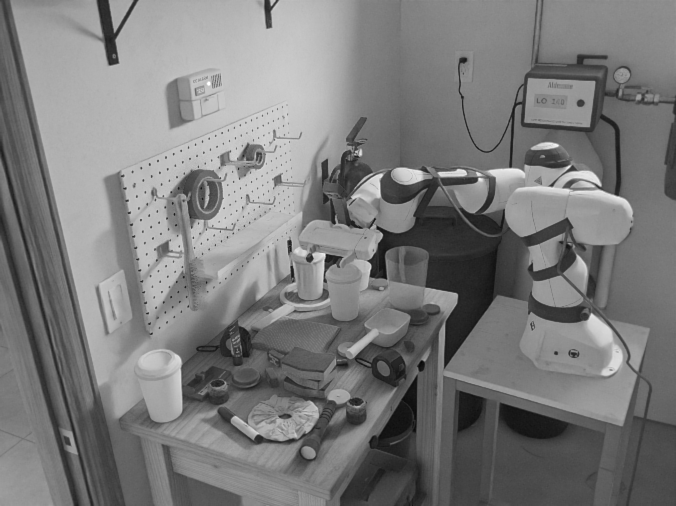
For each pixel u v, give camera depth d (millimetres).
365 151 2387
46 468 1397
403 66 2560
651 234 2407
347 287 1680
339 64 2092
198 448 1323
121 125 1288
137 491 1512
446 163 2642
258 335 1659
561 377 1453
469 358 1530
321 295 1858
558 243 1436
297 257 1791
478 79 2456
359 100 2271
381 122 2481
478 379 1457
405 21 2488
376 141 2466
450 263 2312
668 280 2446
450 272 2328
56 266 1175
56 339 1212
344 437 1326
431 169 1657
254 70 1670
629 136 2308
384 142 2539
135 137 1328
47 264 1159
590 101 2032
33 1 1071
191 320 1596
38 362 1242
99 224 1277
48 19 1102
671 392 2614
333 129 2126
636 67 2214
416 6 2448
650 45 2170
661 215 2366
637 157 2324
